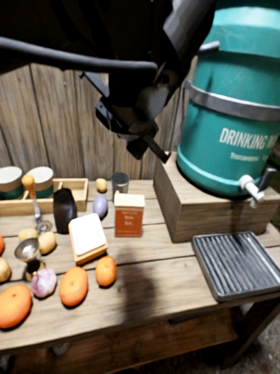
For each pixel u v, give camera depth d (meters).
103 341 0.742
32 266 0.433
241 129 0.437
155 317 0.423
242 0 0.369
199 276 0.507
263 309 0.685
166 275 0.495
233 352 0.854
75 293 0.394
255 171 0.500
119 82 0.141
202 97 0.473
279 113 0.418
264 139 0.448
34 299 0.414
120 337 0.758
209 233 0.592
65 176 0.758
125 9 0.096
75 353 0.704
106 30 0.094
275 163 3.010
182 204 0.498
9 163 0.685
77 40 0.095
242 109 0.417
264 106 0.404
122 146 0.746
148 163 0.814
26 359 0.674
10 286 0.428
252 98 0.404
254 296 0.488
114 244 0.549
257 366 0.983
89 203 0.674
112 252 0.527
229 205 0.543
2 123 0.615
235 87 0.409
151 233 0.601
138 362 0.707
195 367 0.947
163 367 0.930
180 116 0.737
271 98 0.399
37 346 0.366
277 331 1.128
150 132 0.208
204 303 0.454
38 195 0.592
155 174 0.760
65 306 0.410
